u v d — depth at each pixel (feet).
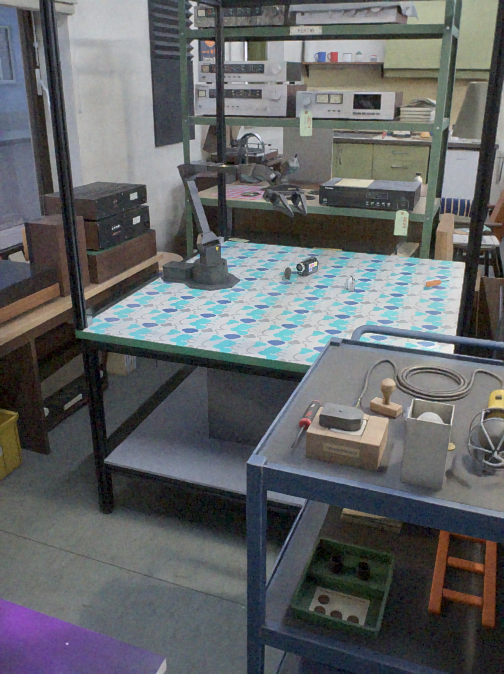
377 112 8.610
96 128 10.597
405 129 8.556
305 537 4.452
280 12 8.723
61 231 8.038
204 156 14.713
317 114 8.913
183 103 9.562
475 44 17.817
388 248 10.835
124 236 9.317
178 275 7.750
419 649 3.563
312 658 3.627
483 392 4.062
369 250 10.970
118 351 6.262
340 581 3.960
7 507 7.299
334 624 3.678
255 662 3.809
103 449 6.864
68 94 9.960
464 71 18.419
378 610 3.818
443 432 2.986
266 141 18.527
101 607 5.917
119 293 10.926
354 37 9.645
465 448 3.449
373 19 8.311
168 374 10.590
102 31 10.356
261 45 16.303
